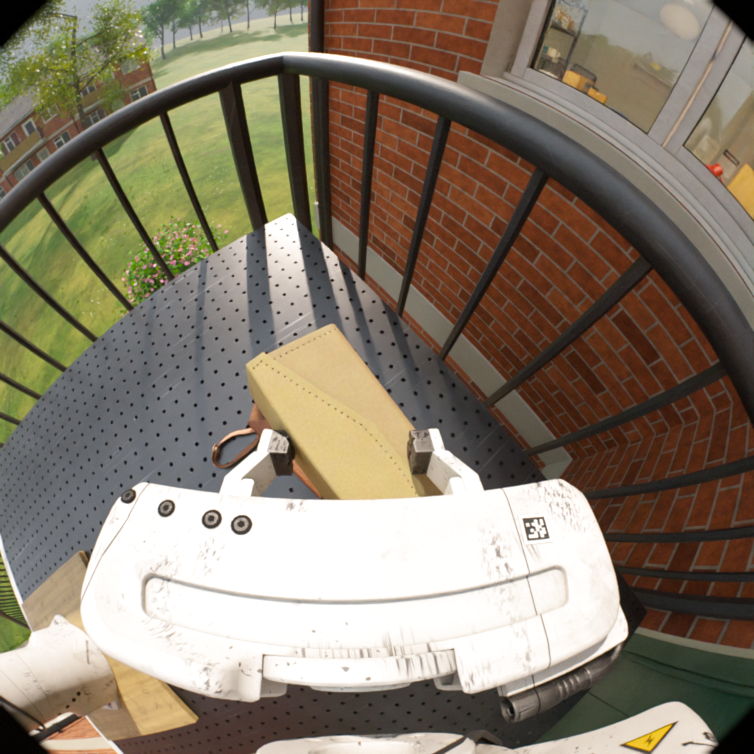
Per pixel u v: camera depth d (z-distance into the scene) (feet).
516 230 0.840
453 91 0.597
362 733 0.642
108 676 0.478
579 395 3.626
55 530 0.801
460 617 0.220
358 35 2.236
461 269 4.223
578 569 0.242
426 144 3.106
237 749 0.493
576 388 3.614
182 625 0.178
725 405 1.627
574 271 2.706
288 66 0.910
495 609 0.224
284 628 0.202
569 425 4.104
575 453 4.283
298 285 1.496
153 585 0.203
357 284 1.520
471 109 0.600
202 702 0.609
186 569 0.225
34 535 0.737
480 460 1.209
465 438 1.244
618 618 0.203
